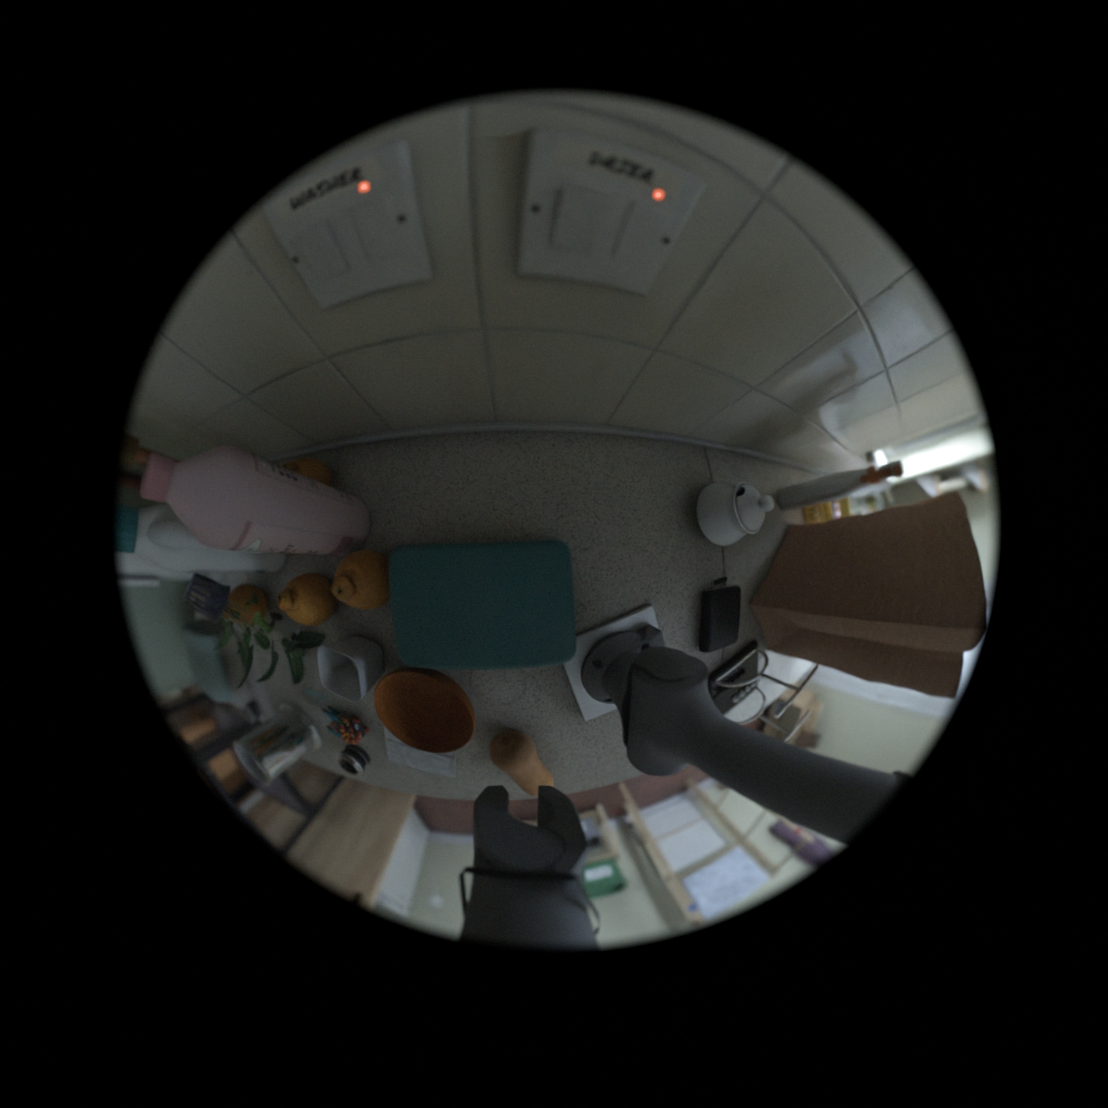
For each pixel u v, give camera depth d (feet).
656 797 3.035
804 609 0.648
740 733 0.254
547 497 0.890
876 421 0.456
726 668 0.850
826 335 0.246
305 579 0.527
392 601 0.516
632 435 0.988
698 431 0.968
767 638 0.943
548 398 0.745
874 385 0.283
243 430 0.385
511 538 0.841
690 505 1.000
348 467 0.765
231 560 0.325
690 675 0.422
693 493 1.016
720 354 0.473
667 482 0.997
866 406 0.408
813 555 0.806
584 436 0.964
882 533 0.421
